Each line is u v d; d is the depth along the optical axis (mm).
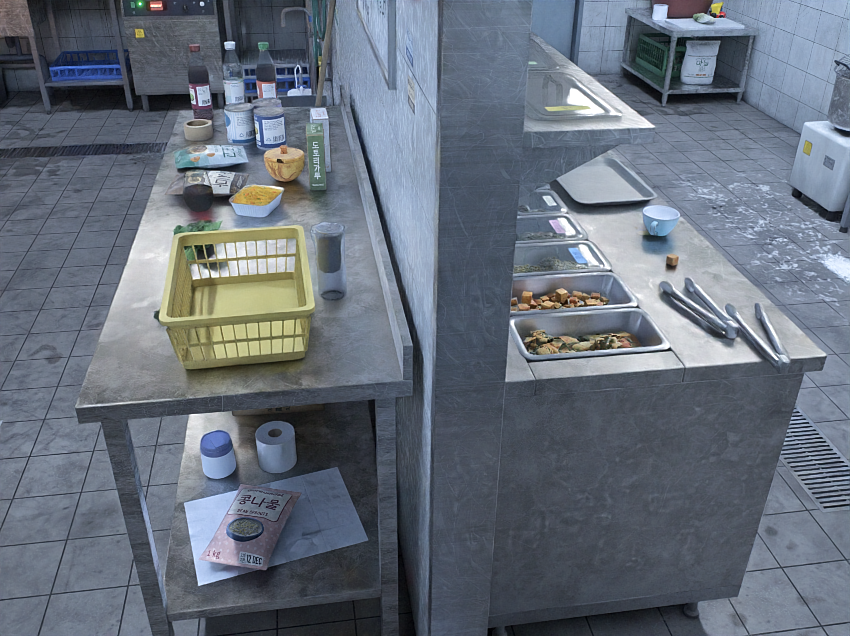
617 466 1753
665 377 1646
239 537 1981
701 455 1776
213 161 2549
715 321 1755
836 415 2914
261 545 1972
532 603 1936
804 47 5592
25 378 3053
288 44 6546
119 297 1859
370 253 2070
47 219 4304
